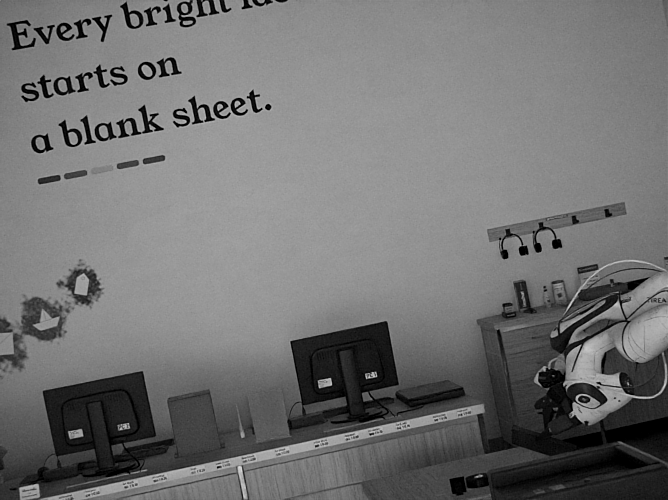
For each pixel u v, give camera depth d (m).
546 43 9.223
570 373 3.560
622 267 9.289
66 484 5.639
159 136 8.926
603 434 8.722
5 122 8.812
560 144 9.236
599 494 2.837
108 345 8.892
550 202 9.229
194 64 8.951
